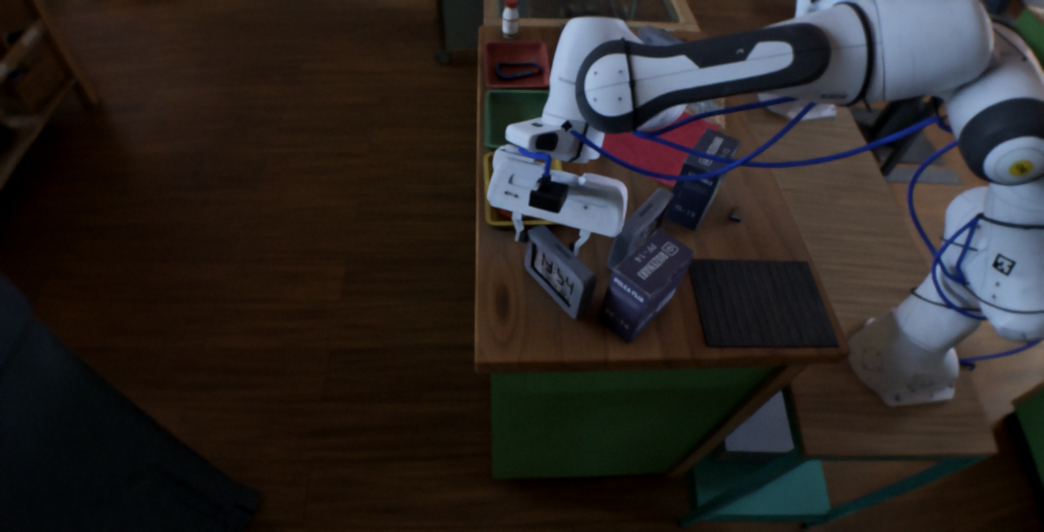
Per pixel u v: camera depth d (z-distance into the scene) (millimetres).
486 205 900
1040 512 1451
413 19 3005
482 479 1526
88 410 810
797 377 938
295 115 2461
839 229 1157
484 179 936
